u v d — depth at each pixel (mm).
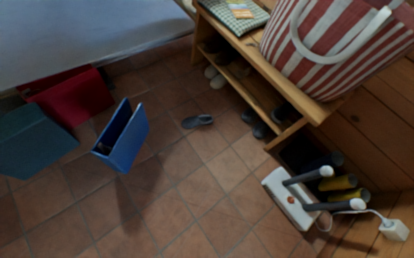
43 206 800
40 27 973
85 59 925
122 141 730
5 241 726
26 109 715
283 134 913
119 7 1160
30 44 911
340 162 870
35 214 782
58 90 778
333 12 554
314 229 950
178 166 982
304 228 873
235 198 954
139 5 1204
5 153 675
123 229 810
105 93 978
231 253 837
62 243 753
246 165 1053
